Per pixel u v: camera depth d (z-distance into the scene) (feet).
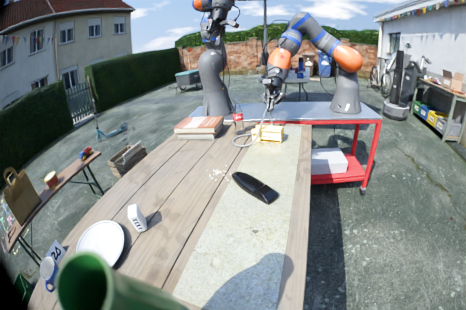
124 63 15.926
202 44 27.129
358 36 24.042
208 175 2.143
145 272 0.959
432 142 7.871
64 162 5.692
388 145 7.714
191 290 0.928
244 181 1.927
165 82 24.356
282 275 1.114
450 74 7.203
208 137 2.959
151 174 2.083
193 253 1.214
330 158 4.996
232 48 25.415
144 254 1.102
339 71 4.293
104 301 0.285
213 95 3.949
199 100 14.488
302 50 24.555
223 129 3.328
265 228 1.499
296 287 1.027
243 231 1.461
